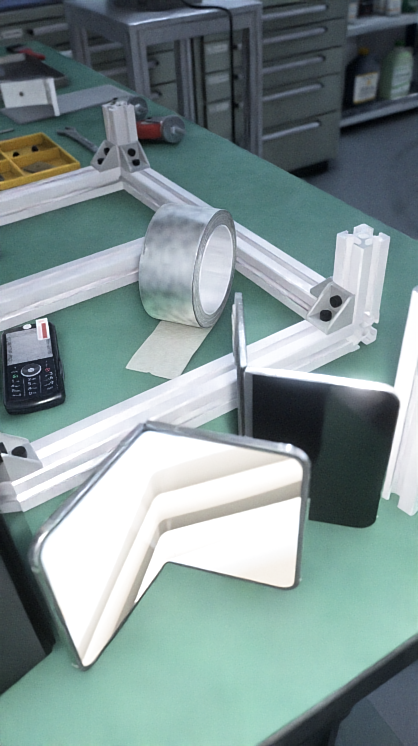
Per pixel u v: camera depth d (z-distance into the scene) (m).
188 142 0.940
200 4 1.612
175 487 0.335
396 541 0.392
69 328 0.585
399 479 0.411
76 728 0.316
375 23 2.927
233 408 0.489
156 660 0.341
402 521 0.403
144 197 0.773
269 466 0.302
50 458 0.419
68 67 1.314
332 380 0.329
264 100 2.443
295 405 0.344
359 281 0.492
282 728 0.313
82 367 0.539
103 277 0.627
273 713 0.317
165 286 0.517
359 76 3.150
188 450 0.312
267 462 0.301
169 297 0.522
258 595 0.368
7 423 0.490
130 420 0.443
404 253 0.661
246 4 1.583
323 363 0.524
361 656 0.337
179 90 2.075
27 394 0.498
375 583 0.370
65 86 1.204
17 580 0.299
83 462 0.428
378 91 3.465
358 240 0.486
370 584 0.370
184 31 1.539
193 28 1.546
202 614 0.360
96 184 0.805
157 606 0.366
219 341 0.558
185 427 0.307
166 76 2.218
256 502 0.323
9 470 0.396
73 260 0.682
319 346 0.508
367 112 3.213
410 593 0.364
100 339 0.569
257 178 0.826
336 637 0.346
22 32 1.903
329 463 0.367
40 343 0.552
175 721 0.316
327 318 0.512
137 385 0.518
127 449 0.302
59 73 1.223
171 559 0.383
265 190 0.797
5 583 0.293
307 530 0.401
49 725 0.317
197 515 0.346
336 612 0.357
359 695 0.343
